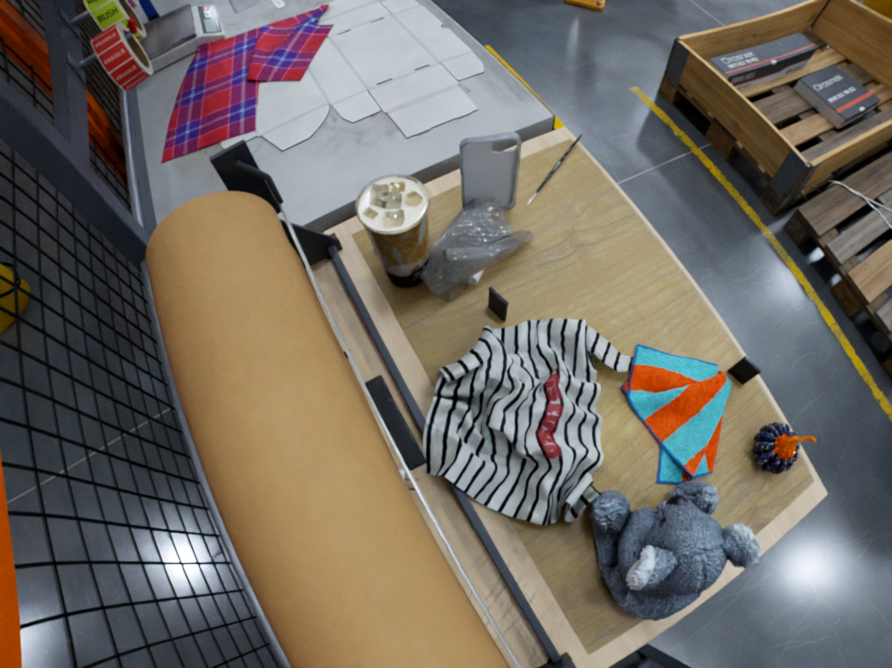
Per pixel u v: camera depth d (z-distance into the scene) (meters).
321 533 0.383
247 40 1.038
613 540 0.589
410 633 0.359
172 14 1.052
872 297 1.527
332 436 0.431
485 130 0.871
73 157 0.490
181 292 0.473
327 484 0.404
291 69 0.967
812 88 1.867
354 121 0.893
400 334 0.734
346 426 0.447
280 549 0.379
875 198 1.712
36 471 0.404
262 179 0.575
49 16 0.626
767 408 0.663
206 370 0.440
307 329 0.490
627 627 0.569
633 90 2.115
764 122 1.619
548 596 0.593
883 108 1.928
